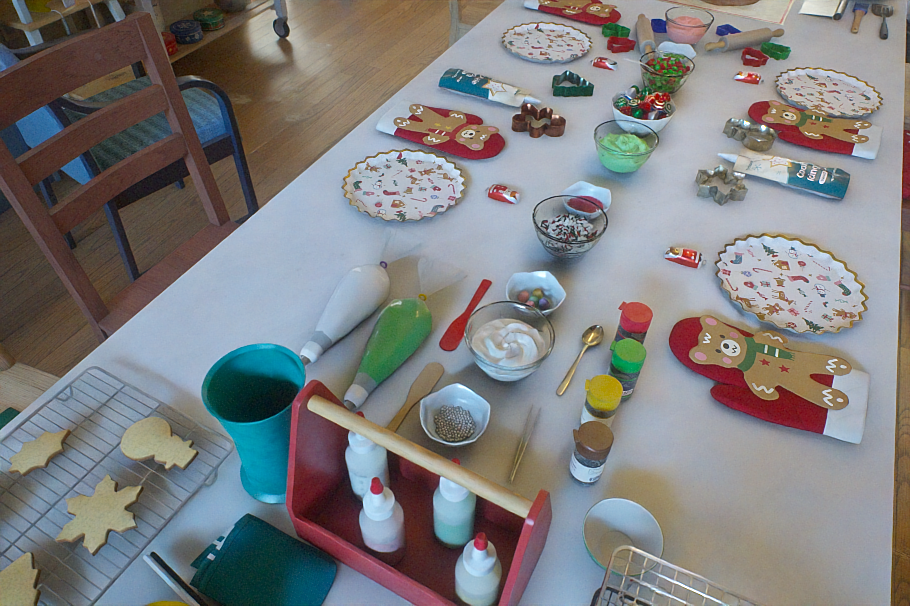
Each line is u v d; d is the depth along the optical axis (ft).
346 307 3.010
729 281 3.363
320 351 2.912
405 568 2.283
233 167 8.384
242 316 3.149
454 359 2.977
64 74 3.870
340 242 3.545
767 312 3.209
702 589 2.264
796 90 4.825
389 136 4.311
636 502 2.491
